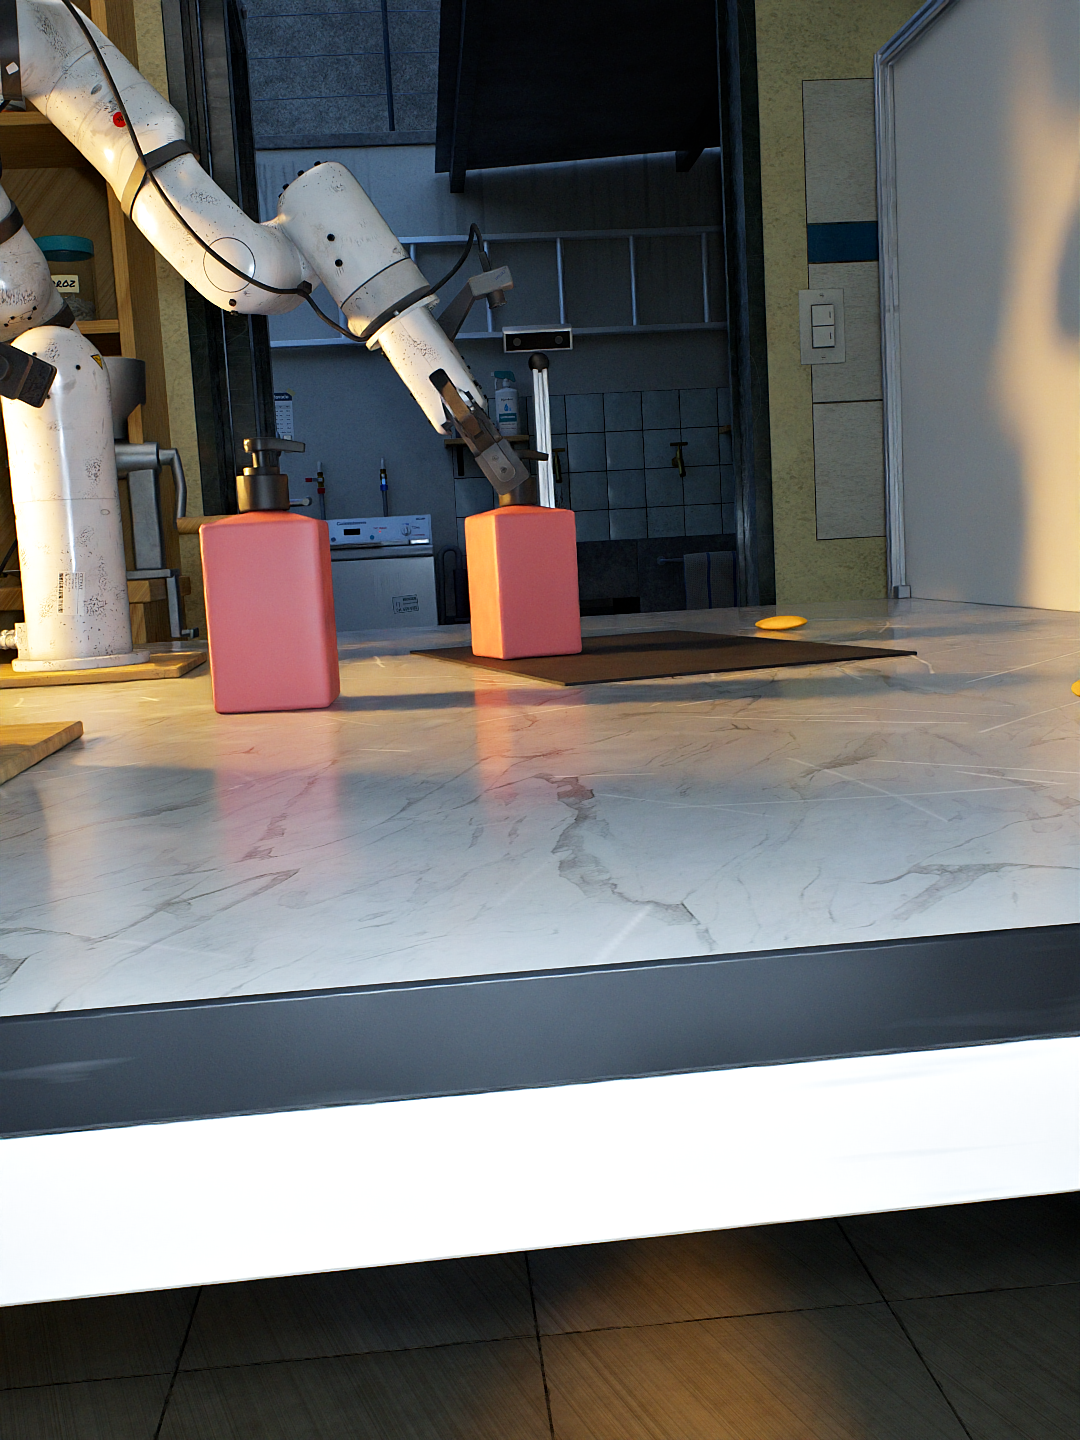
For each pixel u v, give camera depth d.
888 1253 1.743
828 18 2.246
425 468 5.553
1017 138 1.555
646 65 4.460
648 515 5.647
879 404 2.321
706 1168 0.364
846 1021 0.353
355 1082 0.341
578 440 5.590
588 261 5.516
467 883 0.434
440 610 5.566
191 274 1.180
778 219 2.275
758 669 1.061
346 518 5.549
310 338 5.459
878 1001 0.353
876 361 2.313
